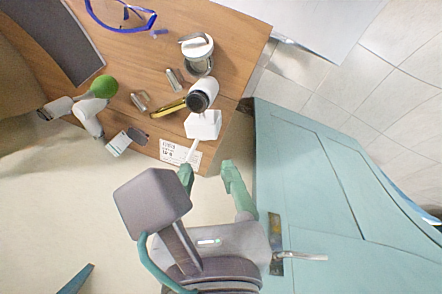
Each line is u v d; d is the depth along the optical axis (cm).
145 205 5.3
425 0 61.3
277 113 98.9
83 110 32.2
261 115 89.3
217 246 9.5
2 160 35.9
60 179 38.1
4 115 36.8
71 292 22.9
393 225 53.3
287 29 28.8
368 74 83.3
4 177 33.5
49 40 30.5
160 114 38.3
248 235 10.1
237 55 28.7
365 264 37.0
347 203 55.9
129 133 46.0
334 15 25.0
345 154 88.5
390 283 35.0
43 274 25.2
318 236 40.9
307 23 27.1
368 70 81.8
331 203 53.6
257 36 25.8
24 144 40.6
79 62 33.3
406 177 130.4
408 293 34.7
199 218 46.2
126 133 48.9
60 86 40.6
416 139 103.1
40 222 29.9
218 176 60.6
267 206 44.8
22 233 27.9
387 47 72.2
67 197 35.8
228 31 26.1
